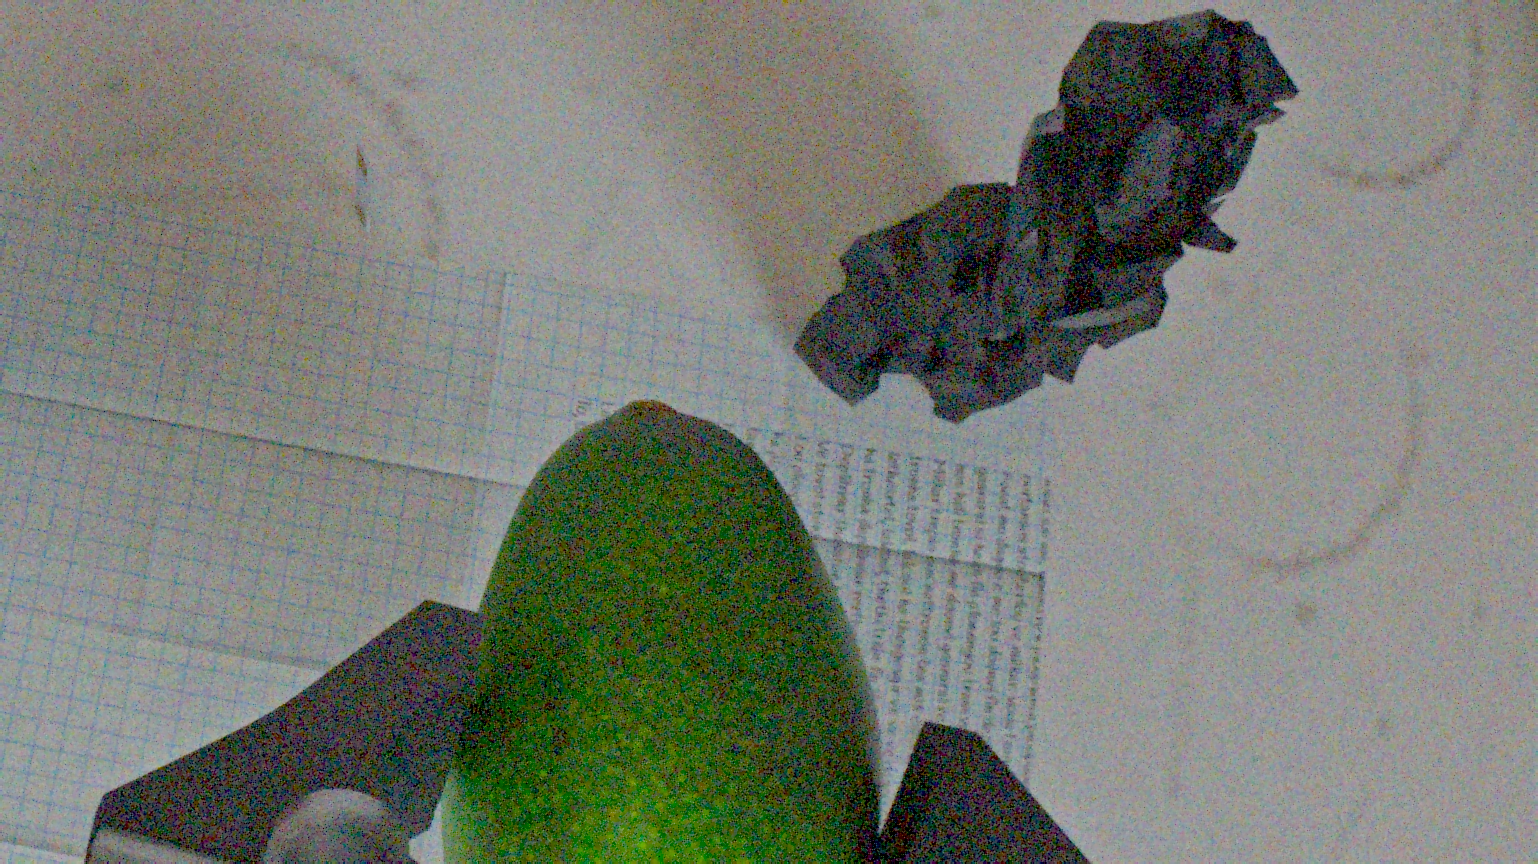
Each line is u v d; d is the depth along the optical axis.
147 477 0.420
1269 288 0.434
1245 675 0.403
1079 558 0.413
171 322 0.432
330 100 0.450
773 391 0.426
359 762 0.270
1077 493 0.418
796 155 0.446
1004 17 0.458
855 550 0.414
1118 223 0.319
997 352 0.384
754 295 0.434
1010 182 0.443
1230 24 0.304
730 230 0.439
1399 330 0.430
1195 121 0.306
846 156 0.446
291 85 0.451
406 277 0.435
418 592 0.412
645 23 0.457
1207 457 0.420
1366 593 0.408
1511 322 0.431
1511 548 0.411
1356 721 0.398
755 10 0.458
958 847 0.281
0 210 0.441
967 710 0.401
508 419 0.424
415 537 0.416
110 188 0.443
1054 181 0.327
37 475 0.420
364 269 0.436
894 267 0.378
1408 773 0.393
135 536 0.416
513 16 0.457
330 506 0.418
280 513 0.418
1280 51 0.456
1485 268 0.436
